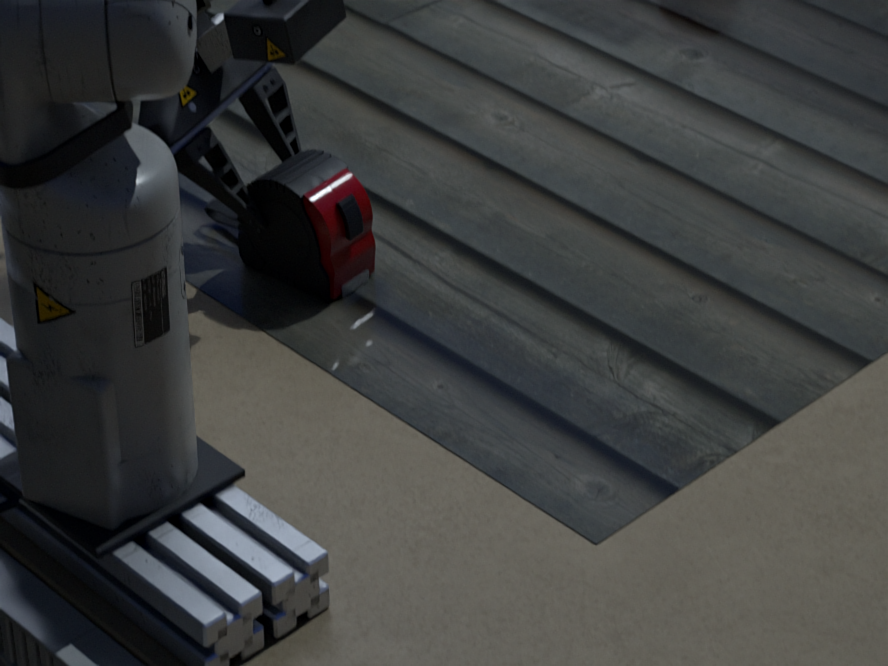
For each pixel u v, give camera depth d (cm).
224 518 125.4
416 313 147.4
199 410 138.9
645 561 127.7
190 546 122.4
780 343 144.9
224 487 126.2
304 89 171.6
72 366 117.4
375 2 183.4
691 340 145.2
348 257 147.7
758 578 126.6
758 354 143.9
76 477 121.6
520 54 176.3
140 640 122.2
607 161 163.2
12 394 120.6
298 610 122.4
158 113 142.6
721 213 157.6
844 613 124.3
